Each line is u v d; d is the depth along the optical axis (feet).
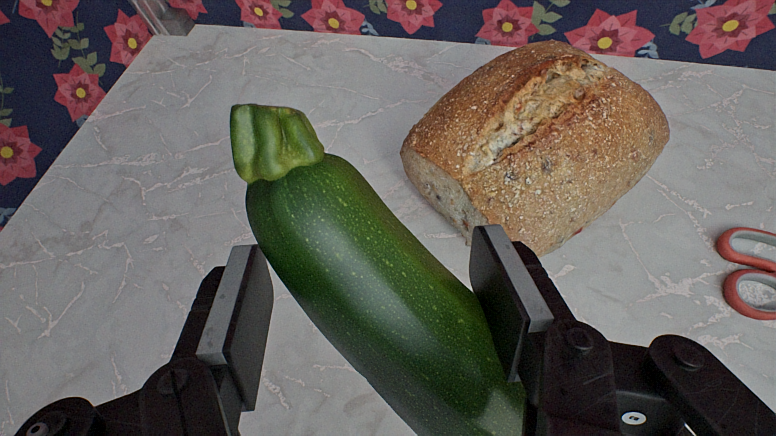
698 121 1.252
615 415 0.212
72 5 1.507
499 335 0.324
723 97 1.283
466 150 0.984
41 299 1.260
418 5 1.472
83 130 1.618
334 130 1.433
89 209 1.411
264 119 0.302
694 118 1.259
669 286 1.027
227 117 1.538
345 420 0.979
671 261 1.057
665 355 0.241
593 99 0.932
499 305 0.319
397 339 0.319
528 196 0.923
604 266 1.075
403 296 0.320
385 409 0.980
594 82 0.951
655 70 1.373
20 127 1.419
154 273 1.250
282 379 1.046
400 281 0.321
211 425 0.212
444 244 1.167
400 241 0.333
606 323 1.006
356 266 0.311
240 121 0.313
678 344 0.242
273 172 0.306
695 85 1.320
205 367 0.242
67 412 0.219
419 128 1.099
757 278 0.981
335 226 0.306
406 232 0.358
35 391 1.117
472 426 0.327
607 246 1.100
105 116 1.640
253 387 0.299
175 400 0.224
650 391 0.240
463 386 0.326
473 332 0.336
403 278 0.323
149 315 1.183
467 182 0.982
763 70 1.314
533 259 0.342
